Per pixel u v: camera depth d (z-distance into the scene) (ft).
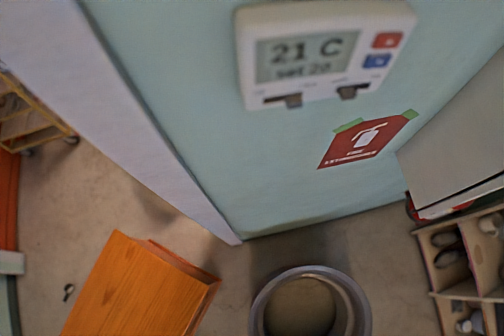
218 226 2.691
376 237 5.162
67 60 0.474
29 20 0.357
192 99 0.788
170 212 5.251
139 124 0.767
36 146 5.702
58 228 4.982
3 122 4.797
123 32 0.504
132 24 0.493
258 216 2.865
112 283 3.299
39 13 0.355
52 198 5.226
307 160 1.537
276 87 0.687
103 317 3.103
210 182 1.513
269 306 4.638
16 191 5.168
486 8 0.620
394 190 3.611
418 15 0.633
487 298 3.079
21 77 0.461
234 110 0.899
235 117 0.941
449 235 4.605
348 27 0.533
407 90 1.020
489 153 1.005
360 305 3.462
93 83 0.560
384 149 1.691
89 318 3.076
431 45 0.766
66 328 2.976
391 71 0.871
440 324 4.399
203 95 0.784
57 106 0.586
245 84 0.652
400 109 1.176
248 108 0.754
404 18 0.535
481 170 1.068
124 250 3.489
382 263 4.963
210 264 4.901
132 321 3.120
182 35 0.560
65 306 4.368
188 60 0.637
